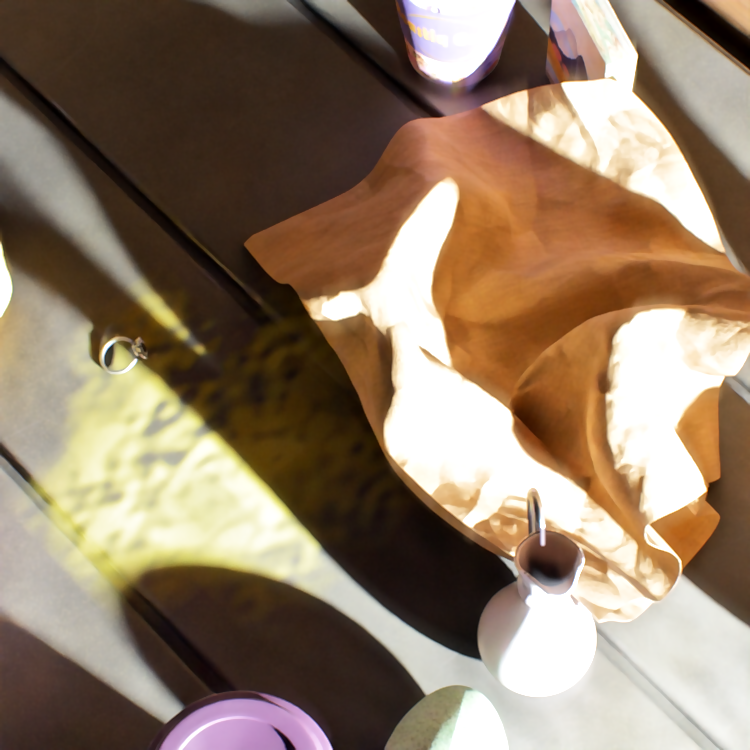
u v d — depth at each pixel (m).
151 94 1.124
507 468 0.992
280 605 0.989
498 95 1.120
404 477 0.972
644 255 1.046
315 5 1.150
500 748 0.910
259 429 1.031
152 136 1.112
